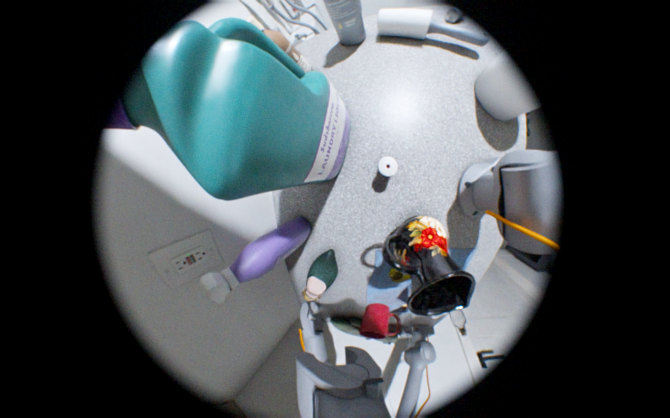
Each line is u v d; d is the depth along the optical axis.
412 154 0.159
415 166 0.162
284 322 0.336
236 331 0.148
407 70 0.104
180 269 0.087
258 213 0.274
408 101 0.130
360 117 0.178
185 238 0.106
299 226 0.245
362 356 0.066
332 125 0.124
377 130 0.173
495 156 0.075
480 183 0.087
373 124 0.173
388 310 0.231
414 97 0.122
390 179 0.187
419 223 0.135
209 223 0.154
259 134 0.054
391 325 0.257
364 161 0.199
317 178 0.159
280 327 0.308
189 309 0.079
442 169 0.139
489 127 0.067
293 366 0.185
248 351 0.150
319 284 0.306
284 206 0.302
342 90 0.171
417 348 0.139
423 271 0.079
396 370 0.137
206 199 0.148
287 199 0.292
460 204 0.128
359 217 0.228
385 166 0.149
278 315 0.311
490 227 0.100
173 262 0.079
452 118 0.102
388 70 0.119
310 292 0.320
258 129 0.052
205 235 0.142
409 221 0.153
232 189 0.059
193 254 0.114
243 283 0.213
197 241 0.126
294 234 0.223
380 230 0.216
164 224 0.076
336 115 0.124
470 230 0.127
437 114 0.114
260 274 0.155
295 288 0.407
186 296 0.083
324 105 0.095
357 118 0.180
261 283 0.268
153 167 0.056
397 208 0.193
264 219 0.293
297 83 0.055
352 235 0.243
